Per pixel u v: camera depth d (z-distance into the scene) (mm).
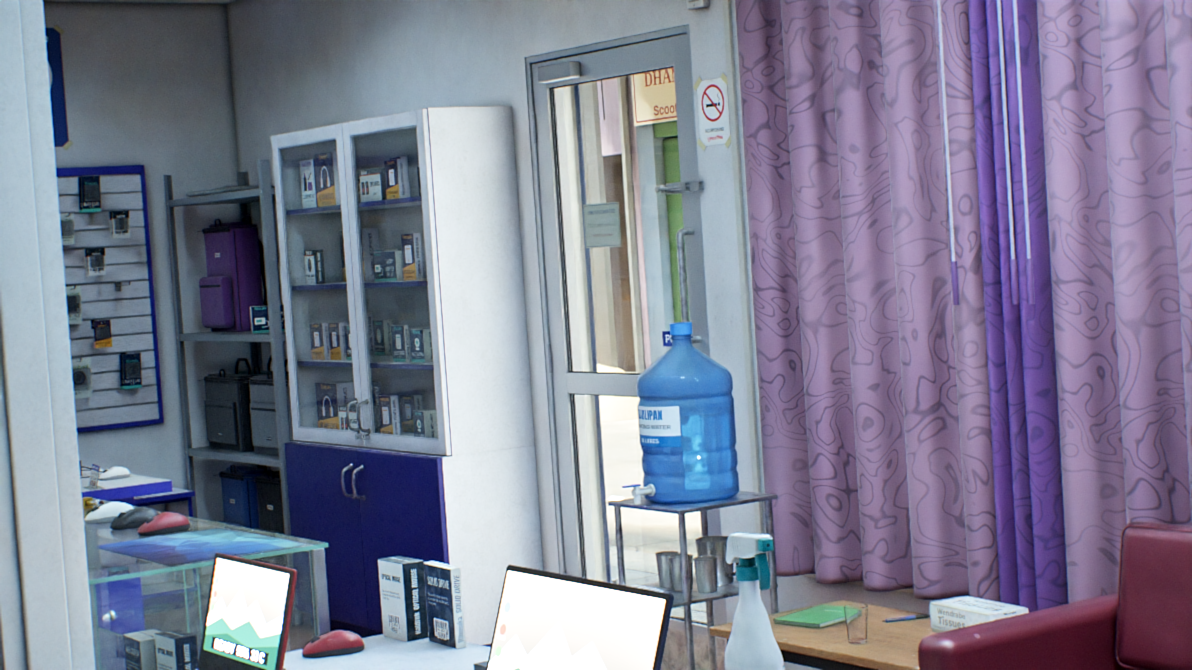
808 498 5871
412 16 7695
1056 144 4869
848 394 5690
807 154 5636
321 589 3648
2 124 3189
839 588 5933
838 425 5685
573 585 2533
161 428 8870
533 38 7025
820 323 5657
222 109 9027
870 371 5499
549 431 7147
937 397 5351
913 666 4603
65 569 3262
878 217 5499
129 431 8787
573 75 6808
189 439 8877
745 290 6159
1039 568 5000
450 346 7034
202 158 8974
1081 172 4862
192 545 3722
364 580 7527
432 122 6990
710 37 6218
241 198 8277
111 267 8717
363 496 7466
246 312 8613
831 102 5649
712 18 6202
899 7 5289
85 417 8654
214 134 9006
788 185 5827
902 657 4705
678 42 6371
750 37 5790
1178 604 4362
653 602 2393
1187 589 4347
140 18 8809
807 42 5618
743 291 6167
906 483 5534
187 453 8841
